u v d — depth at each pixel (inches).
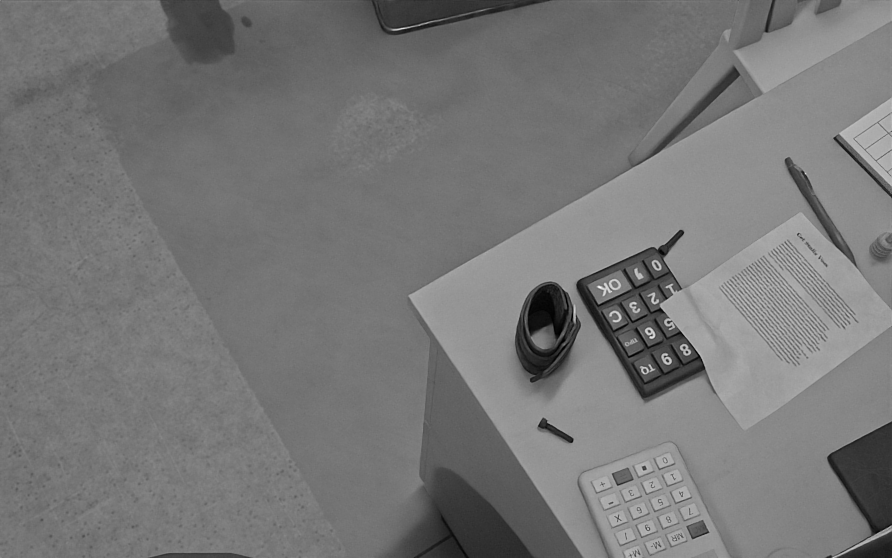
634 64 82.80
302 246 75.04
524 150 79.12
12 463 67.77
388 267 74.62
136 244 74.58
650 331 41.03
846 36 63.42
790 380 41.15
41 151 77.40
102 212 75.53
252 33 82.57
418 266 74.75
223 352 71.48
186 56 81.41
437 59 82.26
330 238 75.40
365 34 82.97
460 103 80.64
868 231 44.08
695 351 40.76
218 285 73.52
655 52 83.36
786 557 38.31
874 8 64.41
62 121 78.54
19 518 66.35
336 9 83.87
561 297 39.58
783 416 40.54
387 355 71.86
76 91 79.68
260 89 80.43
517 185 77.83
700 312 41.69
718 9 85.39
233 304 72.97
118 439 68.69
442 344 41.22
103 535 66.11
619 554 37.47
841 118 46.39
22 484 67.24
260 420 69.60
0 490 67.03
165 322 72.21
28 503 66.76
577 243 43.31
